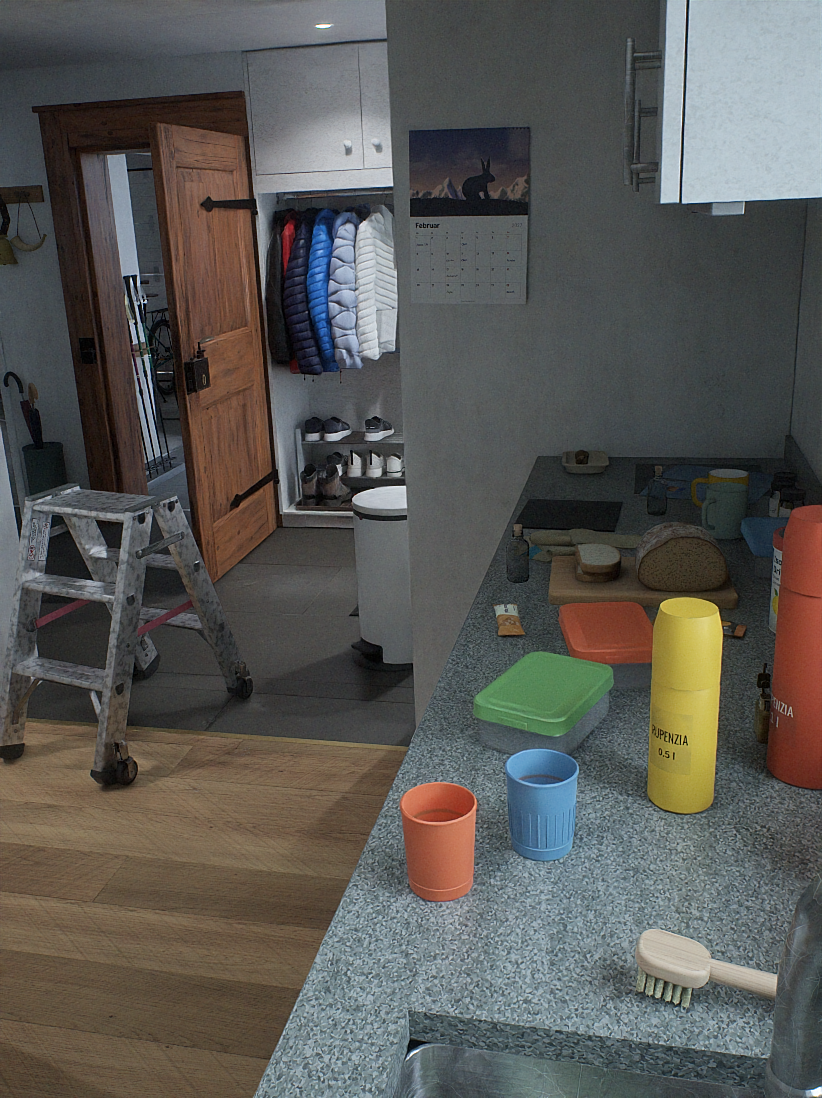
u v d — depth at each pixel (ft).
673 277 8.299
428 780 3.886
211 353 14.722
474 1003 2.781
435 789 3.310
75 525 10.789
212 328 14.797
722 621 5.103
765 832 3.474
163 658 12.635
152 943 7.618
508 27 8.007
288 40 14.786
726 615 5.303
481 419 9.017
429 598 9.659
